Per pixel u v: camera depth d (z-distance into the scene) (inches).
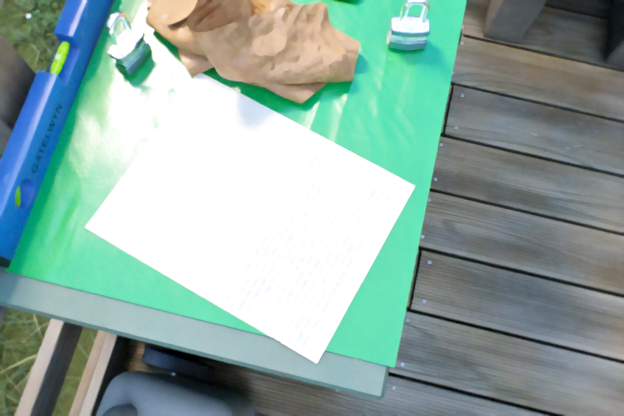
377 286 24.30
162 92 26.68
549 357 52.20
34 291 23.96
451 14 28.26
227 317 23.78
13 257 24.29
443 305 53.35
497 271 54.40
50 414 38.47
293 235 24.83
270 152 25.91
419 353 52.03
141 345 51.69
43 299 23.87
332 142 26.13
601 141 58.51
